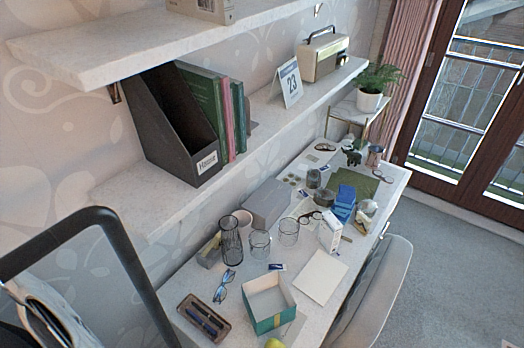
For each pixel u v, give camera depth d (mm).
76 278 770
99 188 712
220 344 906
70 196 673
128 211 658
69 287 763
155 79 723
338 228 1059
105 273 843
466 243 2100
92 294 833
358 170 1527
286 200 1288
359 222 1206
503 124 1869
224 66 922
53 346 438
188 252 1144
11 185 569
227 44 897
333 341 1012
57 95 575
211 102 666
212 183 729
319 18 1291
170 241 1029
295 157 1653
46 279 702
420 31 1680
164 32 522
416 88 2056
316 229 1240
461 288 1846
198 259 1083
